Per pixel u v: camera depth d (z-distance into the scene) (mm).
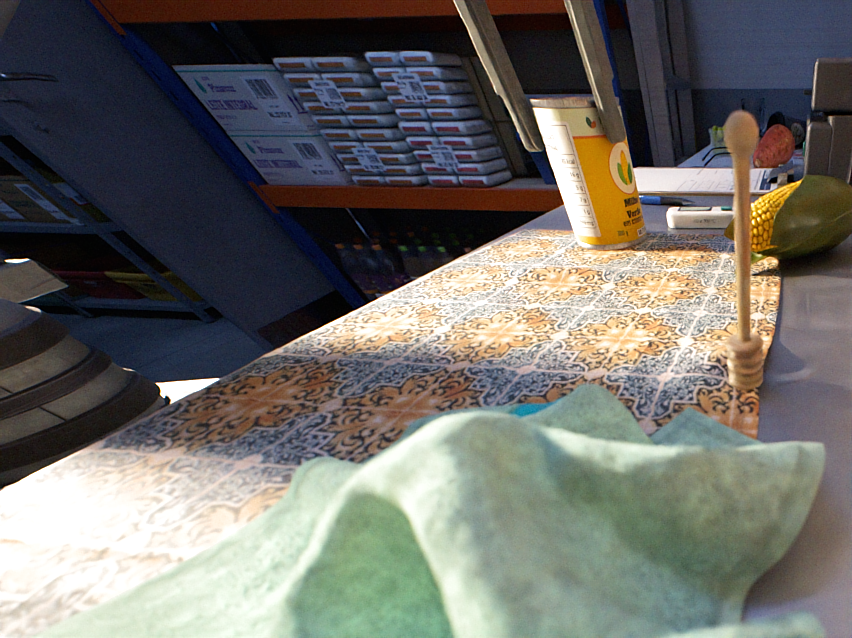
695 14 1372
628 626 76
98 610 108
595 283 300
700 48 1436
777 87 1497
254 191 1550
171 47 1410
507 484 91
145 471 159
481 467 85
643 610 100
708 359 209
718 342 230
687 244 376
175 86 1317
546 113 289
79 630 98
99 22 1255
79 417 290
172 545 133
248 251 1621
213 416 185
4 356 260
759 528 106
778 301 277
